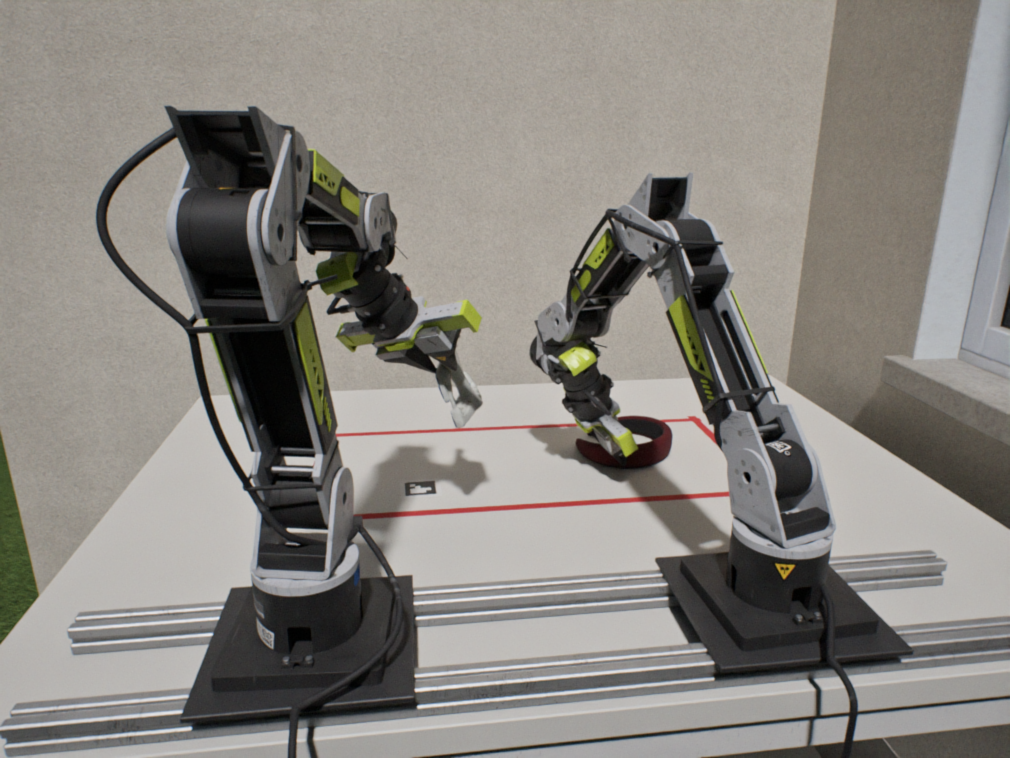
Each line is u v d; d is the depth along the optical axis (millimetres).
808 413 1383
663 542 933
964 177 1185
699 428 1306
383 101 1417
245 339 580
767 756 1442
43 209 1398
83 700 620
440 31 1391
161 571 861
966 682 708
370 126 1428
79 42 1319
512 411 1381
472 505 1023
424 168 1466
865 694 695
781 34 1475
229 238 476
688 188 826
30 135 1356
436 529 959
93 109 1356
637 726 668
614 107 1477
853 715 621
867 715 718
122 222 1424
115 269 1450
